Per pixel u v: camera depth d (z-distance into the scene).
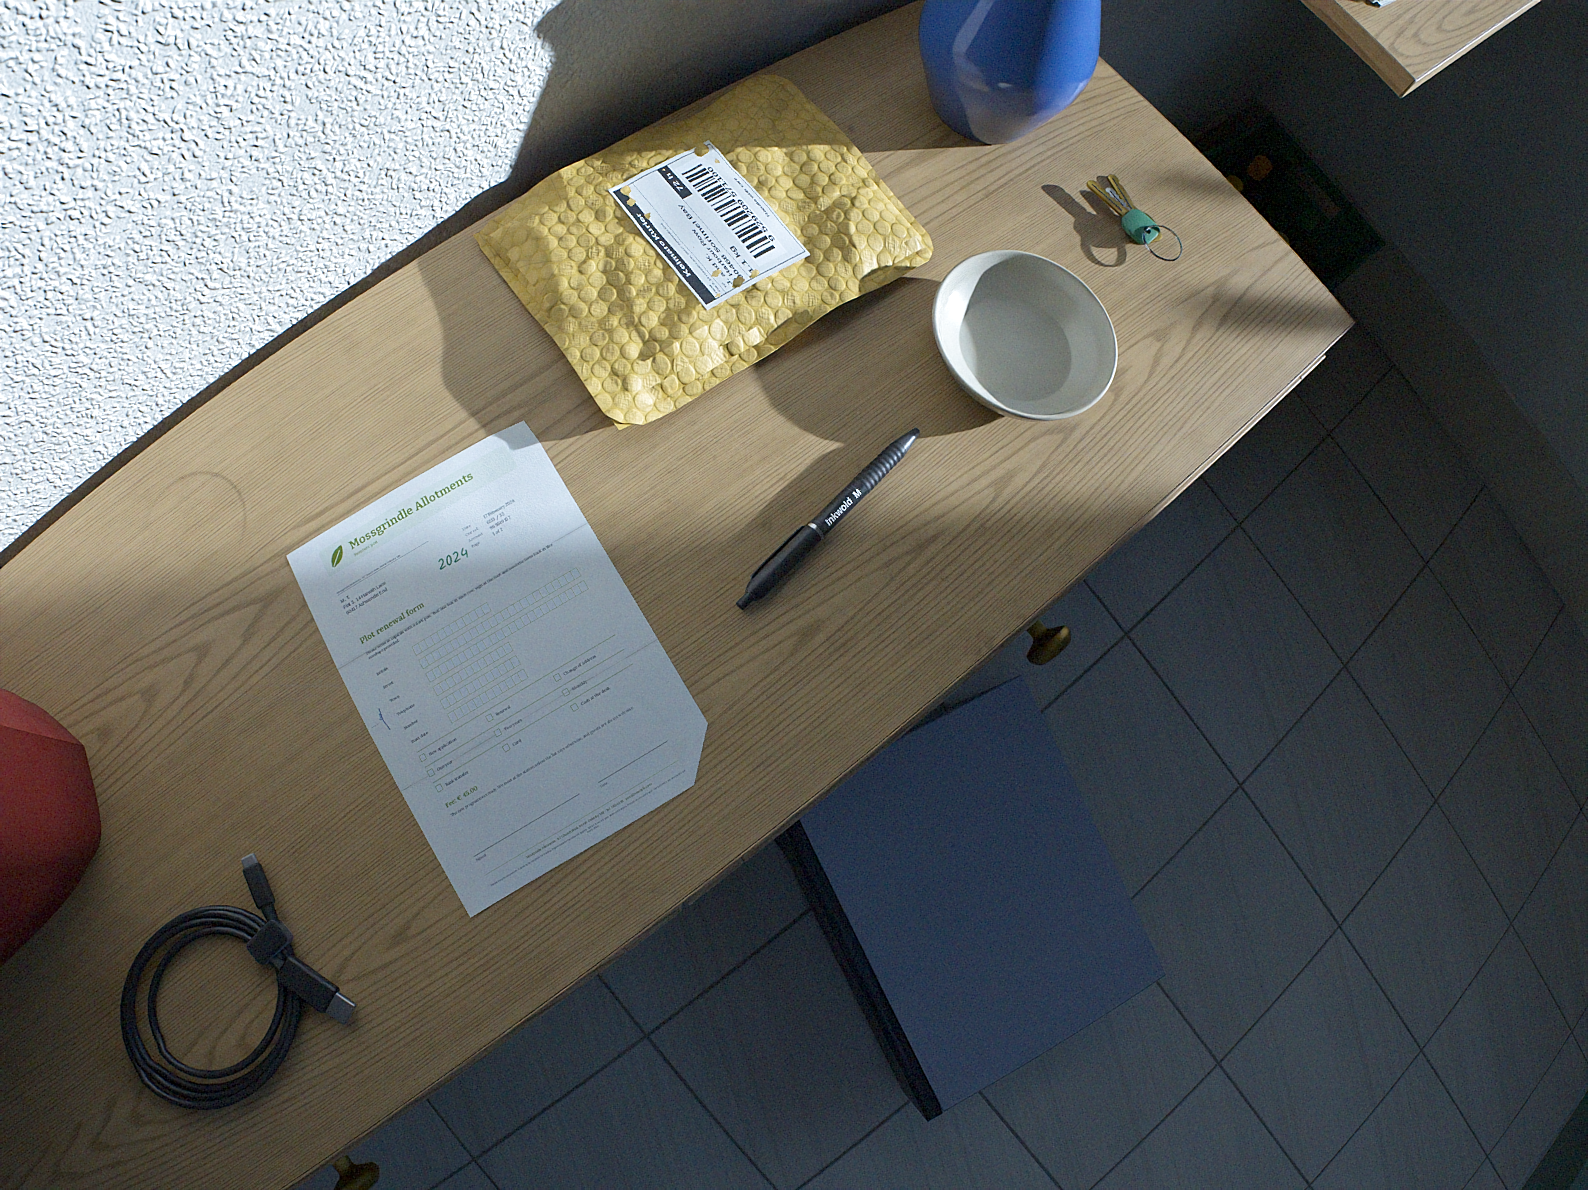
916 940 1.019
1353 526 1.389
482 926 0.398
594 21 0.426
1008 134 0.507
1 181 0.268
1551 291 1.122
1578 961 1.234
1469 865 1.262
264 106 0.337
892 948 1.015
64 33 0.241
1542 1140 1.150
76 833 0.363
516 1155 1.065
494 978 0.393
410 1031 0.383
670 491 0.455
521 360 0.466
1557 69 0.899
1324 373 1.460
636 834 0.415
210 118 0.322
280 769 0.406
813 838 1.039
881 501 0.463
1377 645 1.340
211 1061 0.369
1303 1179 1.124
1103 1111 1.135
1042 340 0.490
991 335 0.487
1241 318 0.514
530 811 0.412
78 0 0.235
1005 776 1.073
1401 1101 1.159
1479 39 0.469
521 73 0.427
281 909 0.391
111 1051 0.363
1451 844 1.268
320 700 0.416
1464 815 1.282
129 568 0.422
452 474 0.448
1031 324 0.492
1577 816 1.303
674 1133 1.091
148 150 0.311
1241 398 0.500
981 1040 0.995
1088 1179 1.109
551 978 0.395
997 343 0.486
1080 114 0.544
